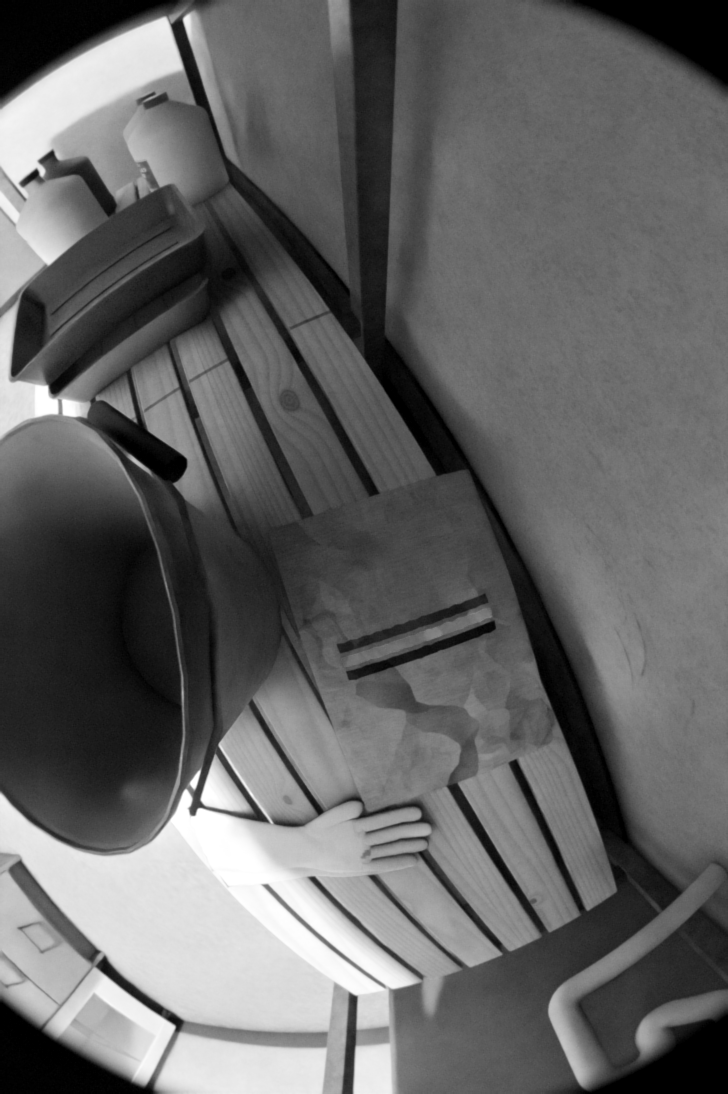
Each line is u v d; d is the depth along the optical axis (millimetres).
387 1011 453
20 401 664
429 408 549
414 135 173
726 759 186
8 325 714
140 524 319
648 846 371
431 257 306
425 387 540
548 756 339
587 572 361
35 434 141
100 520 271
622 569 295
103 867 520
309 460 375
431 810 333
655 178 69
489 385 368
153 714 300
